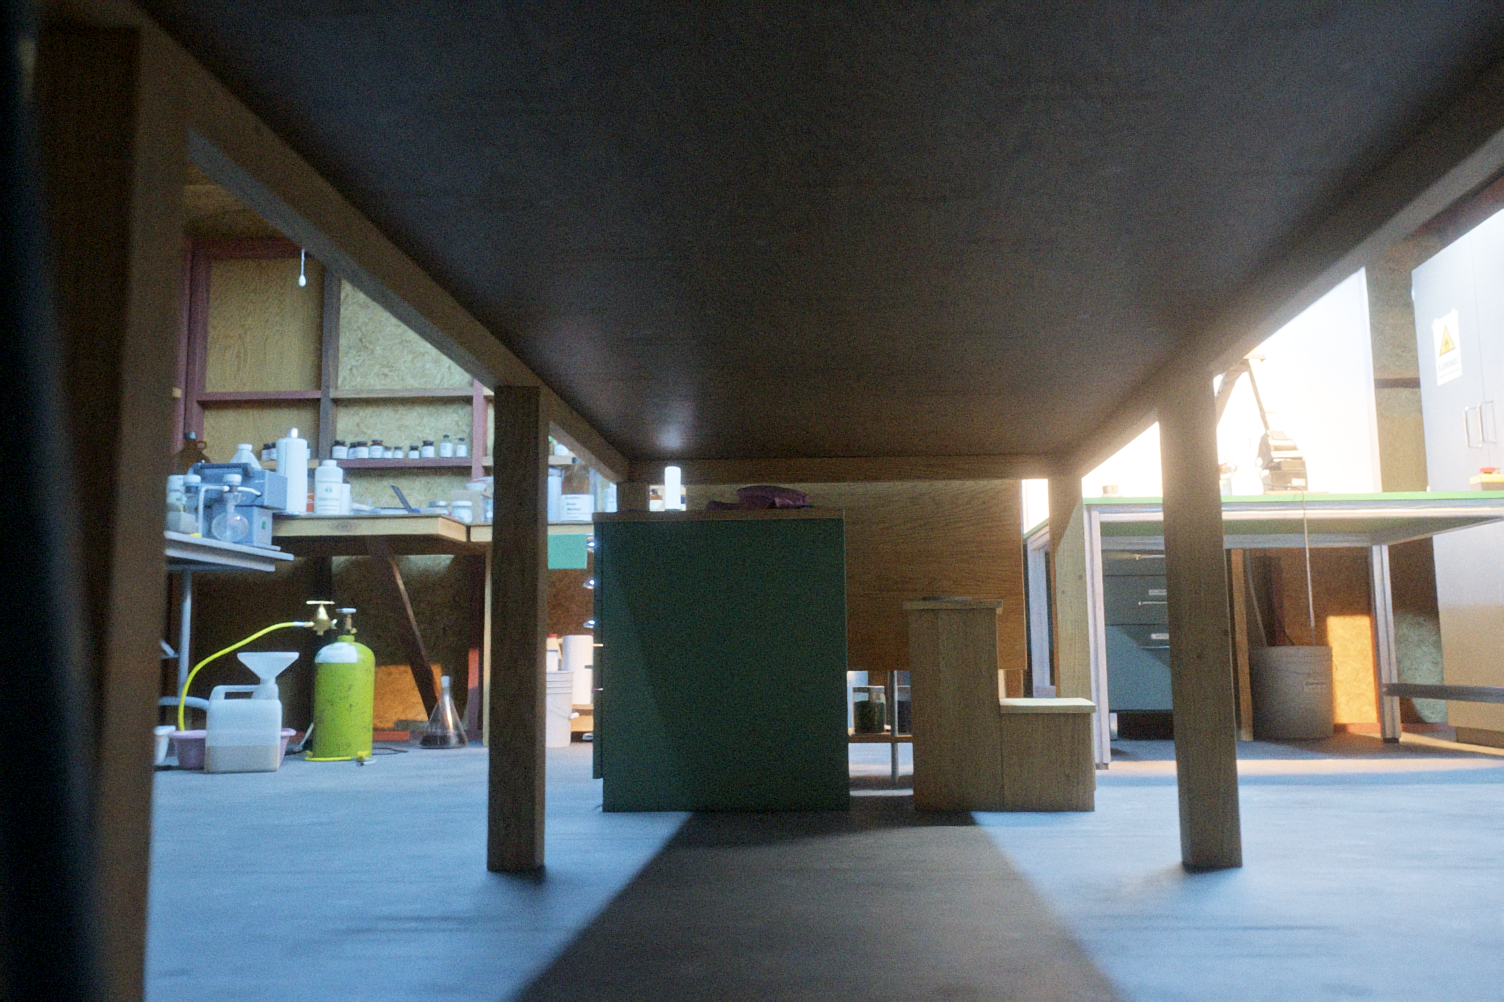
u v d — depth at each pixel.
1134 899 1.716
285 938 1.527
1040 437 3.024
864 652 3.287
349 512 5.066
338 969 1.369
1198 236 1.585
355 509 5.098
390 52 1.086
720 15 1.030
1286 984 1.266
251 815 2.780
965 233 1.565
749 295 1.821
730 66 1.118
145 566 0.900
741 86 1.158
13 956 0.323
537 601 2.064
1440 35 1.076
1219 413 4.258
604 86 1.155
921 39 1.073
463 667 5.575
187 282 5.722
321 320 5.804
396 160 1.320
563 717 4.895
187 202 5.685
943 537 3.317
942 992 1.249
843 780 2.762
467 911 1.681
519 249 1.608
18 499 0.325
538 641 2.060
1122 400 2.597
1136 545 4.781
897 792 3.119
